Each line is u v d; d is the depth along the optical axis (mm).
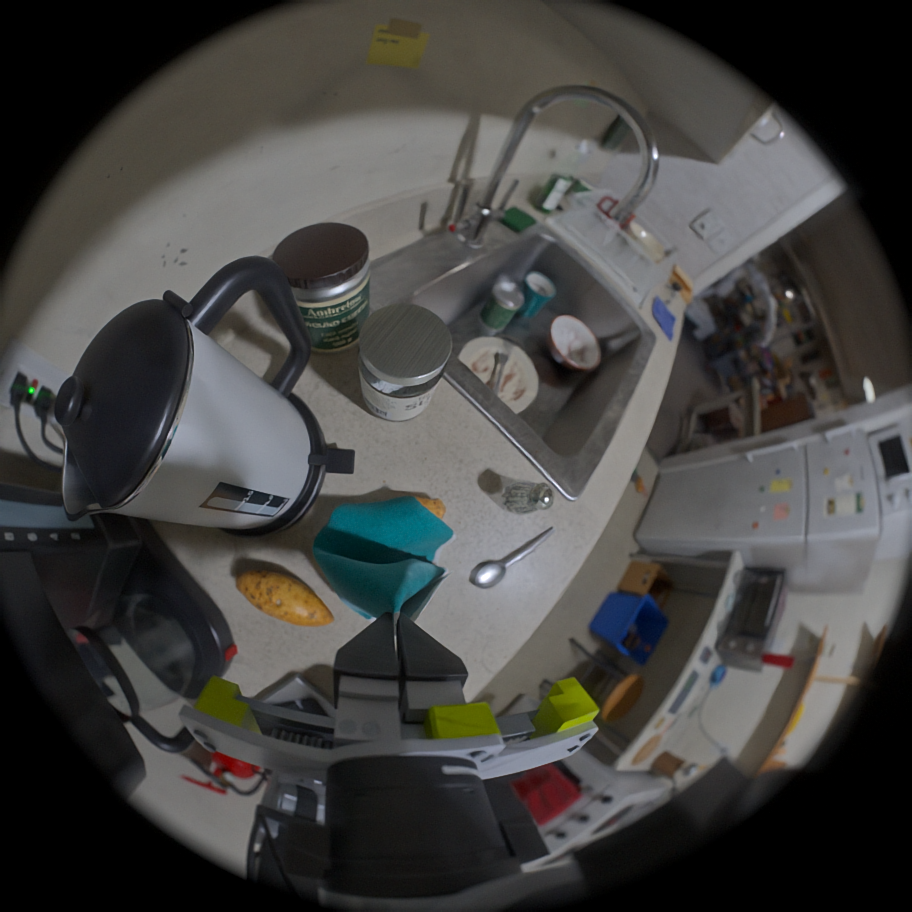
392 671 82
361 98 117
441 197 352
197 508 118
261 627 230
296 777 117
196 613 180
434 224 415
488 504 329
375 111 144
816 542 369
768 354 1519
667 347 529
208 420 103
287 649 232
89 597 88
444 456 327
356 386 318
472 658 282
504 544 323
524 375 575
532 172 444
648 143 117
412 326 217
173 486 90
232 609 224
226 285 104
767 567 644
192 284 184
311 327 254
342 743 51
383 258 364
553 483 353
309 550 267
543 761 61
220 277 100
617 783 337
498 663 287
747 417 1122
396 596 146
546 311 659
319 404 302
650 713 770
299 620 210
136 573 162
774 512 633
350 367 321
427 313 224
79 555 78
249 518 186
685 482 1329
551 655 1190
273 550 256
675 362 2050
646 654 1050
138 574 163
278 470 190
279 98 70
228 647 193
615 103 93
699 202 448
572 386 622
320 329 259
